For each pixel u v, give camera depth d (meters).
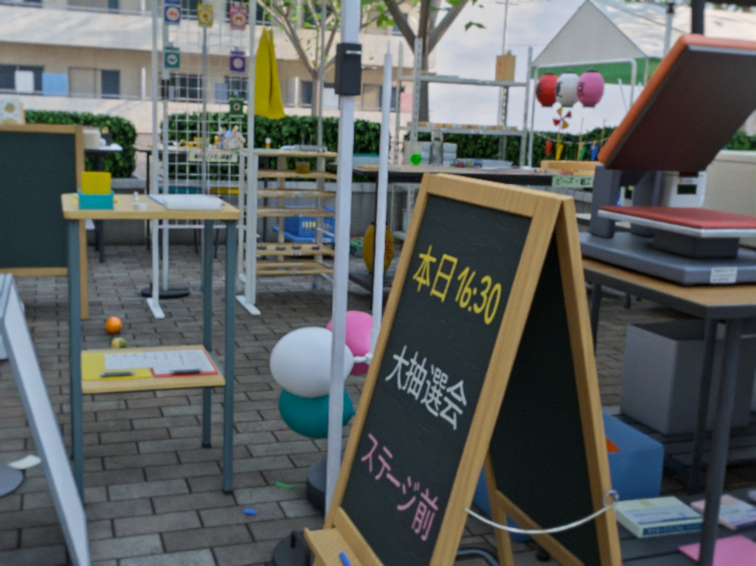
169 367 2.297
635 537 1.876
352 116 1.767
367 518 1.575
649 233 1.839
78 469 2.137
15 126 3.987
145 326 3.984
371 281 4.513
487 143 7.126
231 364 2.217
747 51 1.521
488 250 1.386
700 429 2.241
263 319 4.218
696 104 1.601
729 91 1.590
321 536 1.638
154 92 4.131
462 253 1.464
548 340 1.418
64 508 1.737
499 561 1.993
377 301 2.195
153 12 4.064
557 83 6.359
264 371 3.374
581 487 1.446
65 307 4.286
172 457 2.503
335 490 1.717
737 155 1.846
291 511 2.197
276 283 5.124
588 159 6.862
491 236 1.387
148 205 2.183
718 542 1.847
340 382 1.866
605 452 1.355
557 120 5.224
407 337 1.587
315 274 4.953
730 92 1.593
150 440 2.629
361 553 1.550
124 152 6.211
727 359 1.431
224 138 5.876
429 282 1.554
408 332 1.588
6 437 2.598
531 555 2.027
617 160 1.692
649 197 1.833
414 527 1.409
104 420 2.774
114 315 4.166
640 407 2.596
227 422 2.241
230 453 2.260
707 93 1.581
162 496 2.255
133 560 1.926
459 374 1.384
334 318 1.842
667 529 1.885
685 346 2.460
